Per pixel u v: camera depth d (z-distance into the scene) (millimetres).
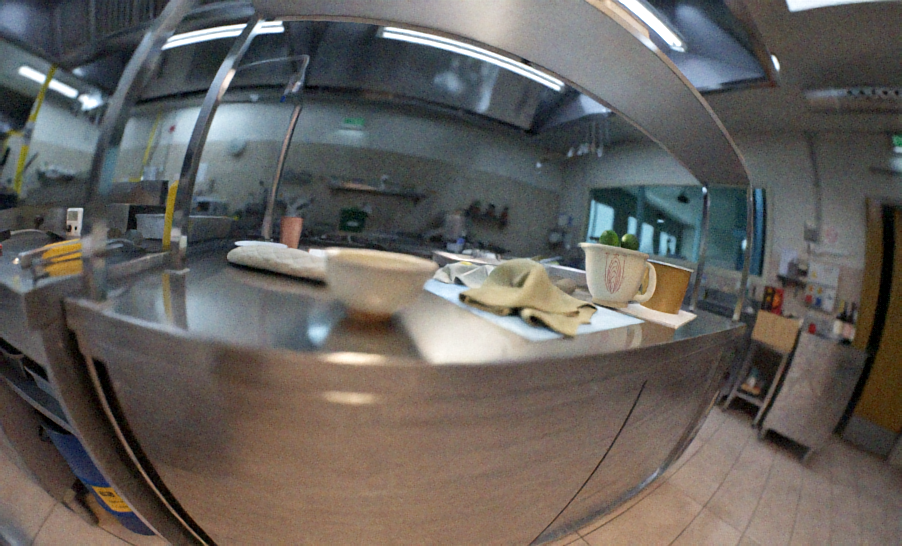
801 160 823
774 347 969
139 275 248
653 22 695
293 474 218
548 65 445
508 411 272
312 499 230
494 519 339
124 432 141
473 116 2265
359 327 286
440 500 284
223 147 3066
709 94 757
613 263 600
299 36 1122
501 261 1069
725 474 622
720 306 1568
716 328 517
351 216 3409
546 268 1120
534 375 271
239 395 187
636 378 346
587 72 424
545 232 4922
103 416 126
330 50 1507
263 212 3175
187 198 307
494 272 571
